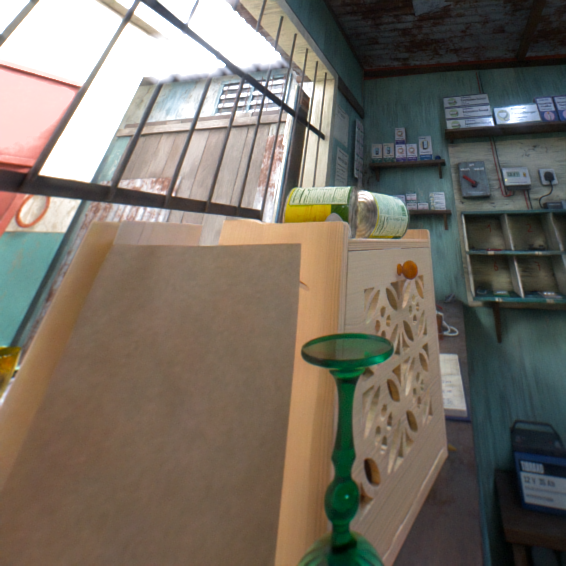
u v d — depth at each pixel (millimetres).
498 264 1616
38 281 2224
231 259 254
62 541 155
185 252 244
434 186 1905
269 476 195
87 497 165
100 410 181
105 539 161
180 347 213
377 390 339
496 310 1401
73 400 179
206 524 176
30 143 2025
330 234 355
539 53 2262
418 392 410
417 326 453
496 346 1462
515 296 1385
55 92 2200
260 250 263
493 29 2029
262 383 216
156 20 3277
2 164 1901
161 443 186
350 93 1997
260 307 240
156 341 209
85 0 2750
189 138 638
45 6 2457
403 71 2408
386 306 391
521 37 2098
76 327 193
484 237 1694
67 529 157
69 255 2327
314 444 267
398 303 420
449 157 1966
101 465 172
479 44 2178
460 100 2042
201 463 187
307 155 1353
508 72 2206
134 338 203
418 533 321
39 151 2047
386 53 2333
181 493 178
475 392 1397
